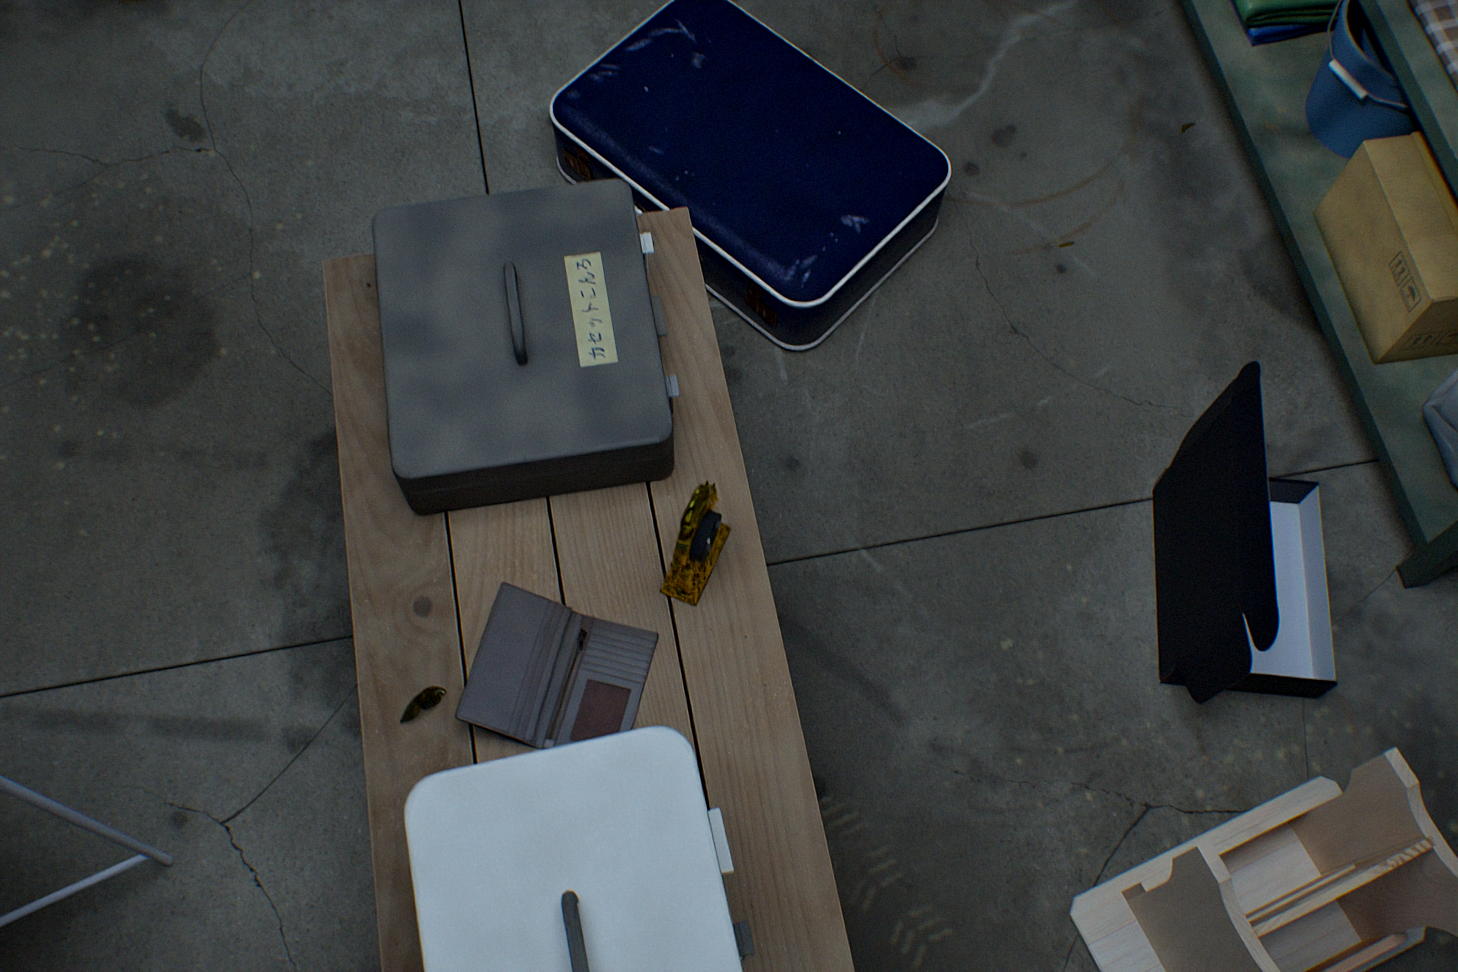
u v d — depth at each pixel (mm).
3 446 2239
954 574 2179
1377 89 2238
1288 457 2277
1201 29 2540
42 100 2534
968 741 2067
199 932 1931
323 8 2640
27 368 2300
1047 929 1955
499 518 1708
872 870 1984
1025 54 2627
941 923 1956
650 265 1868
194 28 2613
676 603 1666
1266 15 2471
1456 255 2094
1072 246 2445
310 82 2564
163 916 1939
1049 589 2171
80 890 1951
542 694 1594
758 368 2328
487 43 2612
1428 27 1970
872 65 2608
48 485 2212
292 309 2358
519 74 2582
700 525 1578
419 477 1608
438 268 1724
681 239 1886
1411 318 2118
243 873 1966
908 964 1932
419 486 1628
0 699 2064
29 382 2289
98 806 2001
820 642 2127
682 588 1648
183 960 1915
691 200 2267
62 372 2298
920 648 2126
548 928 1220
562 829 1257
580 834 1255
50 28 2606
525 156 2503
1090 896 1958
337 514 2201
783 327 2277
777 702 1617
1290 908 1645
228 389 2291
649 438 1631
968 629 2141
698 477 1736
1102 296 2402
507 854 1246
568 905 1189
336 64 2583
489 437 1627
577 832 1256
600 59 2389
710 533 1582
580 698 1607
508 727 1566
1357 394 2230
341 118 2531
